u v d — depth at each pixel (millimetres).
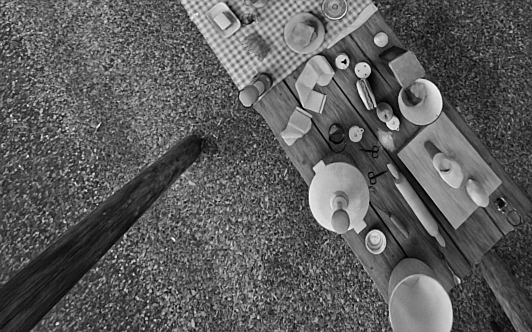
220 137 1563
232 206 1490
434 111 836
